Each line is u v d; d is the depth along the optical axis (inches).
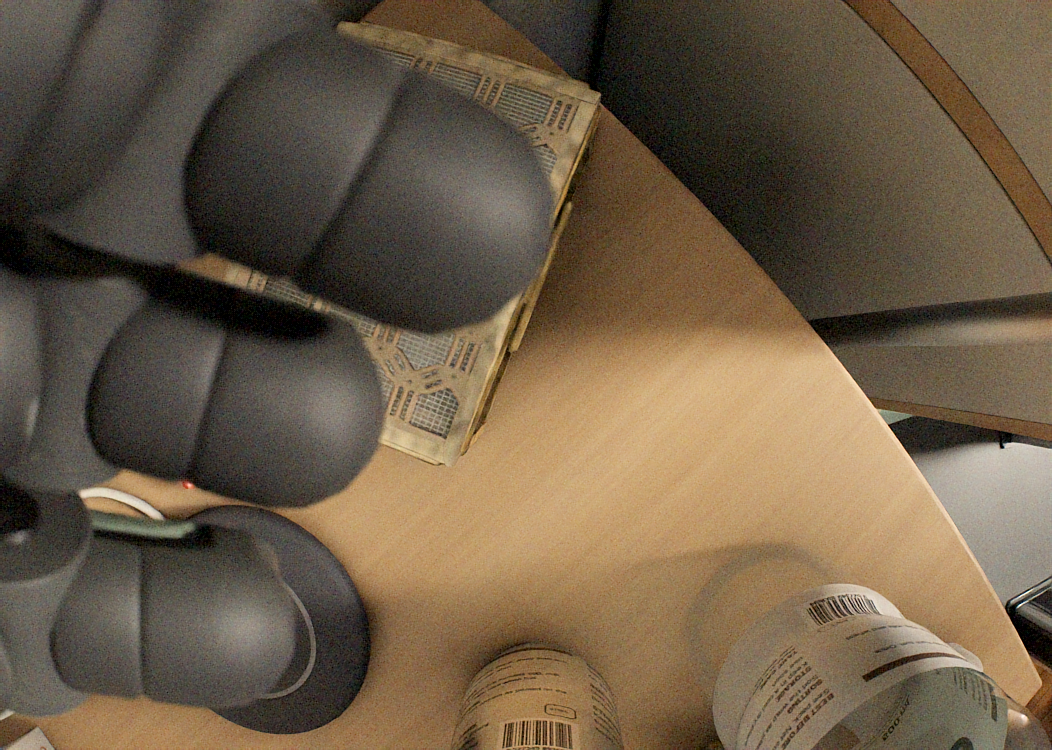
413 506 9.39
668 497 9.29
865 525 9.25
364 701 9.63
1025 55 6.14
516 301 6.84
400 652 9.55
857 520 9.25
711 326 9.12
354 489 9.40
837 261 17.63
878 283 16.34
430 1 8.88
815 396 9.14
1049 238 8.59
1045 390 11.79
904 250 13.84
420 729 9.64
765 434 9.20
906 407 20.68
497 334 6.87
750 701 6.21
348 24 6.66
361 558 9.47
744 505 9.27
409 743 9.66
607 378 9.21
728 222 22.77
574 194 8.66
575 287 9.14
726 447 9.23
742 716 6.26
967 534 32.70
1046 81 6.13
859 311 18.81
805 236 18.25
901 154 11.12
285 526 9.09
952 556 9.24
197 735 9.80
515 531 9.38
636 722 9.54
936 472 32.52
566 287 9.14
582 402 9.24
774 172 16.74
